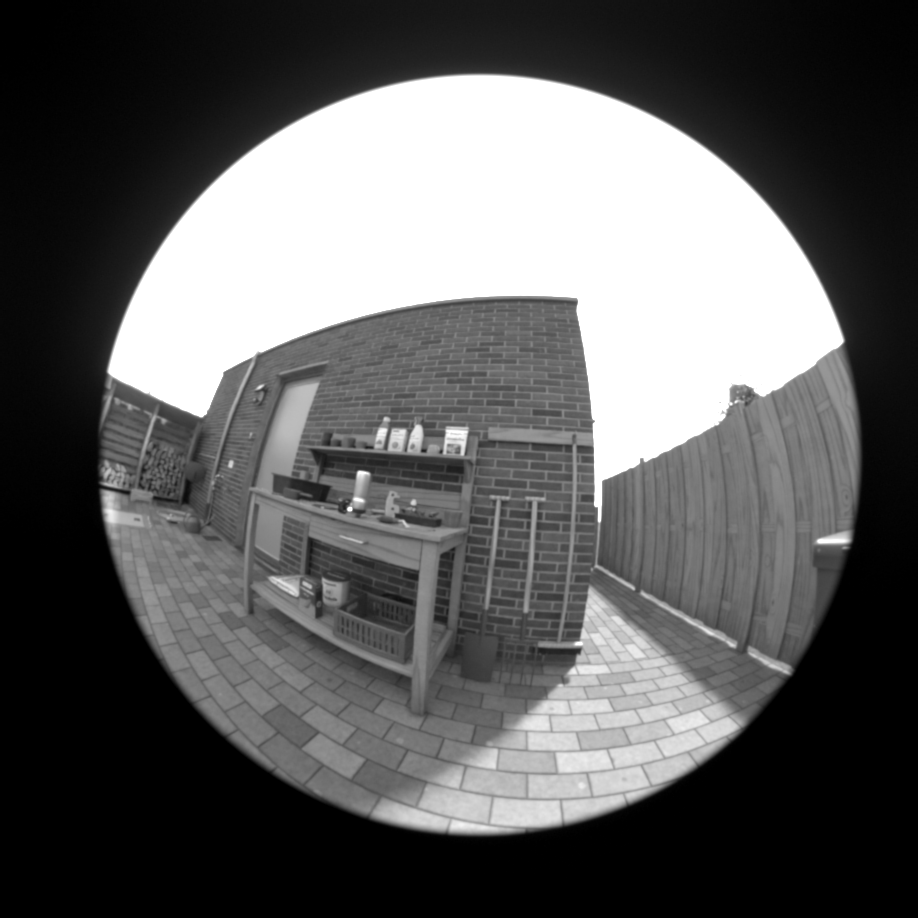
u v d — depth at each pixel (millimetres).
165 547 789
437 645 921
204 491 2017
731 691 344
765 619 514
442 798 197
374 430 1638
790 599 397
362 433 1650
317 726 350
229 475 1923
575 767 296
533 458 1385
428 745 413
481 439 1479
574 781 238
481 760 365
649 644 1047
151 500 1227
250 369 2365
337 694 556
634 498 2764
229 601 798
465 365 1663
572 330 1613
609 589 2406
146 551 558
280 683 469
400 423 1613
